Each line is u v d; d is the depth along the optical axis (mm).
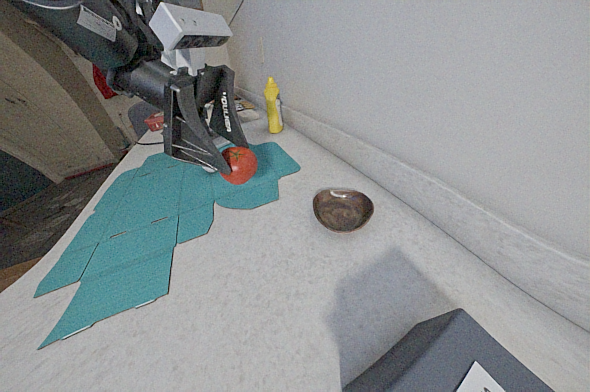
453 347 87
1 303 178
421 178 248
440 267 195
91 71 1902
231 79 208
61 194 1689
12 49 1337
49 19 91
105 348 139
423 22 185
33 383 127
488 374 76
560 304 139
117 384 121
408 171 266
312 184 351
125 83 159
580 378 116
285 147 504
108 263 215
